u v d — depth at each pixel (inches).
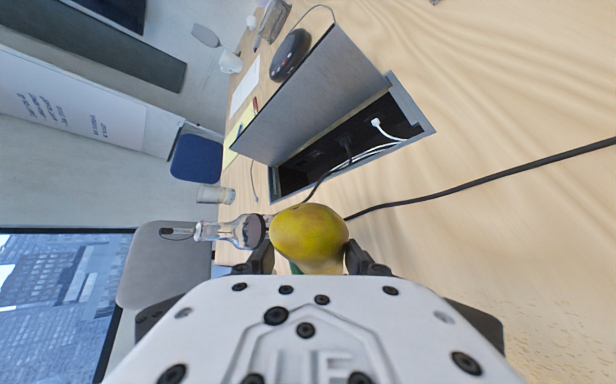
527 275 4.80
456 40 7.40
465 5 7.44
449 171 6.58
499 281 5.13
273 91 20.72
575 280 4.27
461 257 5.83
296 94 10.40
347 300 2.50
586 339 4.02
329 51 8.37
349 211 9.41
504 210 5.36
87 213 49.42
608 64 4.59
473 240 5.71
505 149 5.63
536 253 4.77
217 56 46.29
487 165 5.86
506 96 5.89
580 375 3.98
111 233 53.89
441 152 6.91
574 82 4.93
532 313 4.61
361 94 10.17
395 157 8.21
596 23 4.87
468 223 5.89
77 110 46.05
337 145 16.35
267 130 13.07
